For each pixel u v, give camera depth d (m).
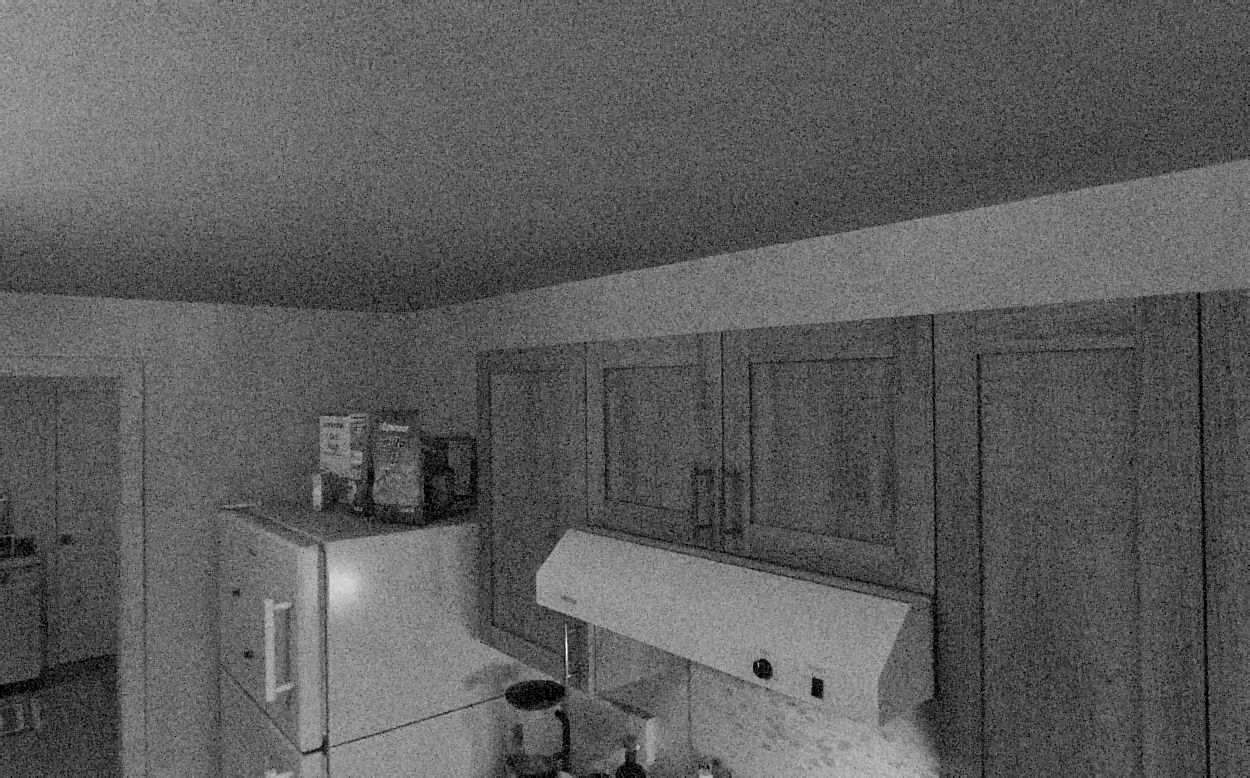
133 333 2.435
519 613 1.845
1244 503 0.783
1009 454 0.971
